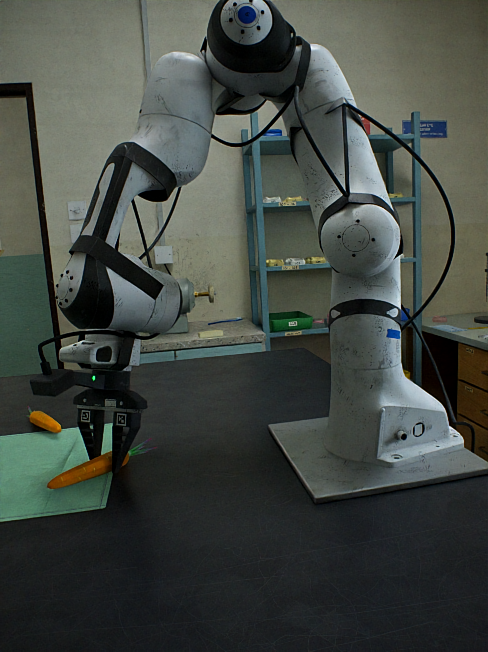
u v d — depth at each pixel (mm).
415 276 2154
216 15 578
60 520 595
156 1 2077
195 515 592
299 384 1143
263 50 588
